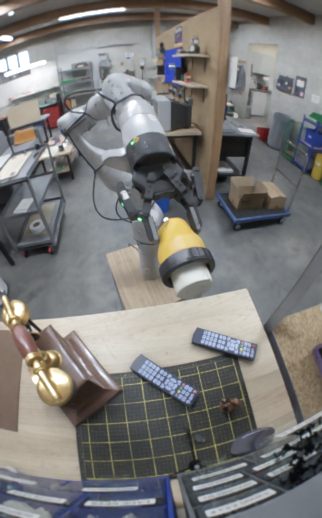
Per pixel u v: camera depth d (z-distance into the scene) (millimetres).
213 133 1948
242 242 2093
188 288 279
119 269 1016
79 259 1998
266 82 5407
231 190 2188
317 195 2729
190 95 2275
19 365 527
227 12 1041
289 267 1870
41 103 5039
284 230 2206
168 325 627
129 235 2187
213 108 1792
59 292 1760
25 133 3231
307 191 2784
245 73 4378
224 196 2321
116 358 563
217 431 420
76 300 1711
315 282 1739
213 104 1766
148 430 431
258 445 335
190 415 454
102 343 592
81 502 137
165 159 331
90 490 172
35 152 1835
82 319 641
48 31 3191
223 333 602
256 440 351
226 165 2771
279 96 3554
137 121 326
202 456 379
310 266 410
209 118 1939
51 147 2820
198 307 663
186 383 493
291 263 1900
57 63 4276
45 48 3829
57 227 2139
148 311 659
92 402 462
